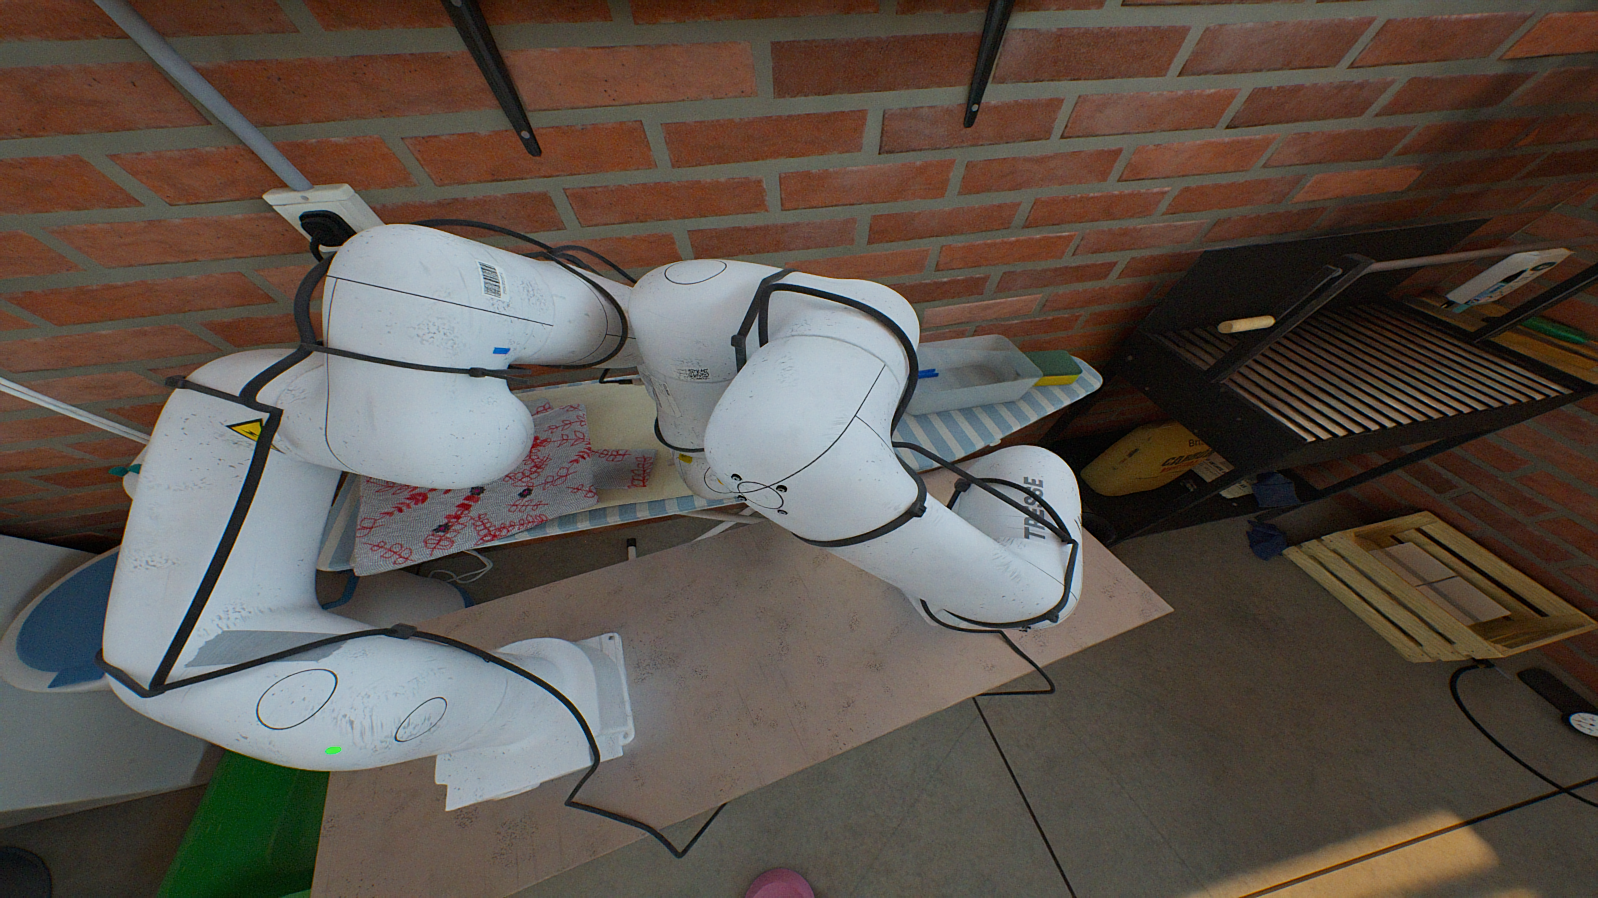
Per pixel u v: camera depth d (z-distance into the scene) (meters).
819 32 0.474
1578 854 0.920
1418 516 1.259
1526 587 1.137
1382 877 0.900
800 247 0.692
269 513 0.262
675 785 0.405
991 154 0.627
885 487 0.182
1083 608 0.511
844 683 0.460
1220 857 0.921
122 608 0.231
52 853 0.940
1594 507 1.045
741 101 0.513
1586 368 0.892
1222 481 0.903
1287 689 1.130
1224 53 0.572
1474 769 1.017
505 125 0.488
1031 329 0.985
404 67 0.432
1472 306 1.055
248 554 0.259
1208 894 0.885
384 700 0.230
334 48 0.413
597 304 0.281
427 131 0.478
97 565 0.761
